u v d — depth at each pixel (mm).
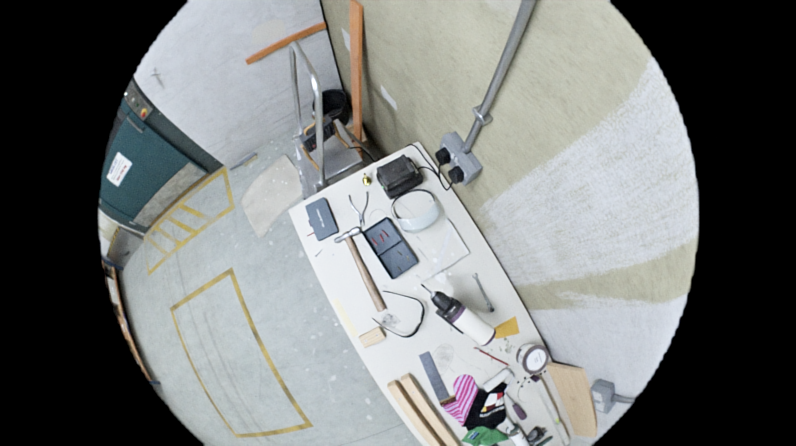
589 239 387
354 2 709
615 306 357
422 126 887
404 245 850
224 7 703
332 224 852
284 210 1727
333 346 1463
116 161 807
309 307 1537
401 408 652
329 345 1465
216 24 773
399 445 1238
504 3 274
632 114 196
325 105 1849
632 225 271
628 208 270
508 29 309
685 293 131
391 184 807
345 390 1373
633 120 199
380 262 809
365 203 897
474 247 848
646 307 261
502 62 348
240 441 1134
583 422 512
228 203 1753
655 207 212
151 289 1512
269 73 1340
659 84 113
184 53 769
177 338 1401
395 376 724
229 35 906
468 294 802
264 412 1281
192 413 1136
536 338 748
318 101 604
